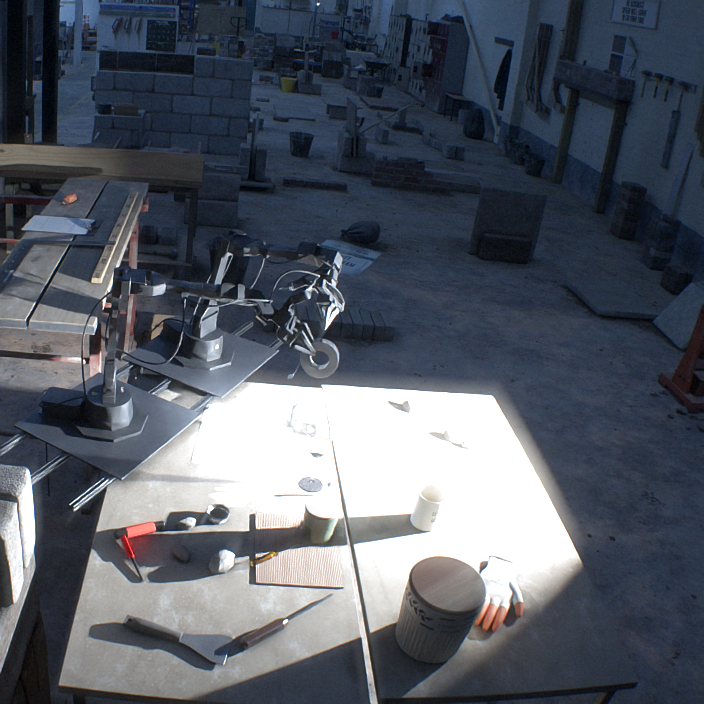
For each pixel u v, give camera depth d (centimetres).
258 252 213.2
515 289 529.7
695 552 267.8
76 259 293.1
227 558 156.8
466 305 493.7
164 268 512.5
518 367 415.2
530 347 441.0
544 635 141.3
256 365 237.6
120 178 449.2
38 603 161.5
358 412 220.8
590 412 372.3
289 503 180.2
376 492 185.9
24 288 264.3
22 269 280.2
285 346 419.3
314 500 167.0
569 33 828.4
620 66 728.8
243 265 485.8
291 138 856.6
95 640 136.9
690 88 591.4
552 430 354.2
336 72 1680.9
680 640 223.5
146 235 500.8
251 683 130.0
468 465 198.4
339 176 792.9
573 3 810.4
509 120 1031.9
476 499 184.6
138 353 239.2
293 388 231.2
